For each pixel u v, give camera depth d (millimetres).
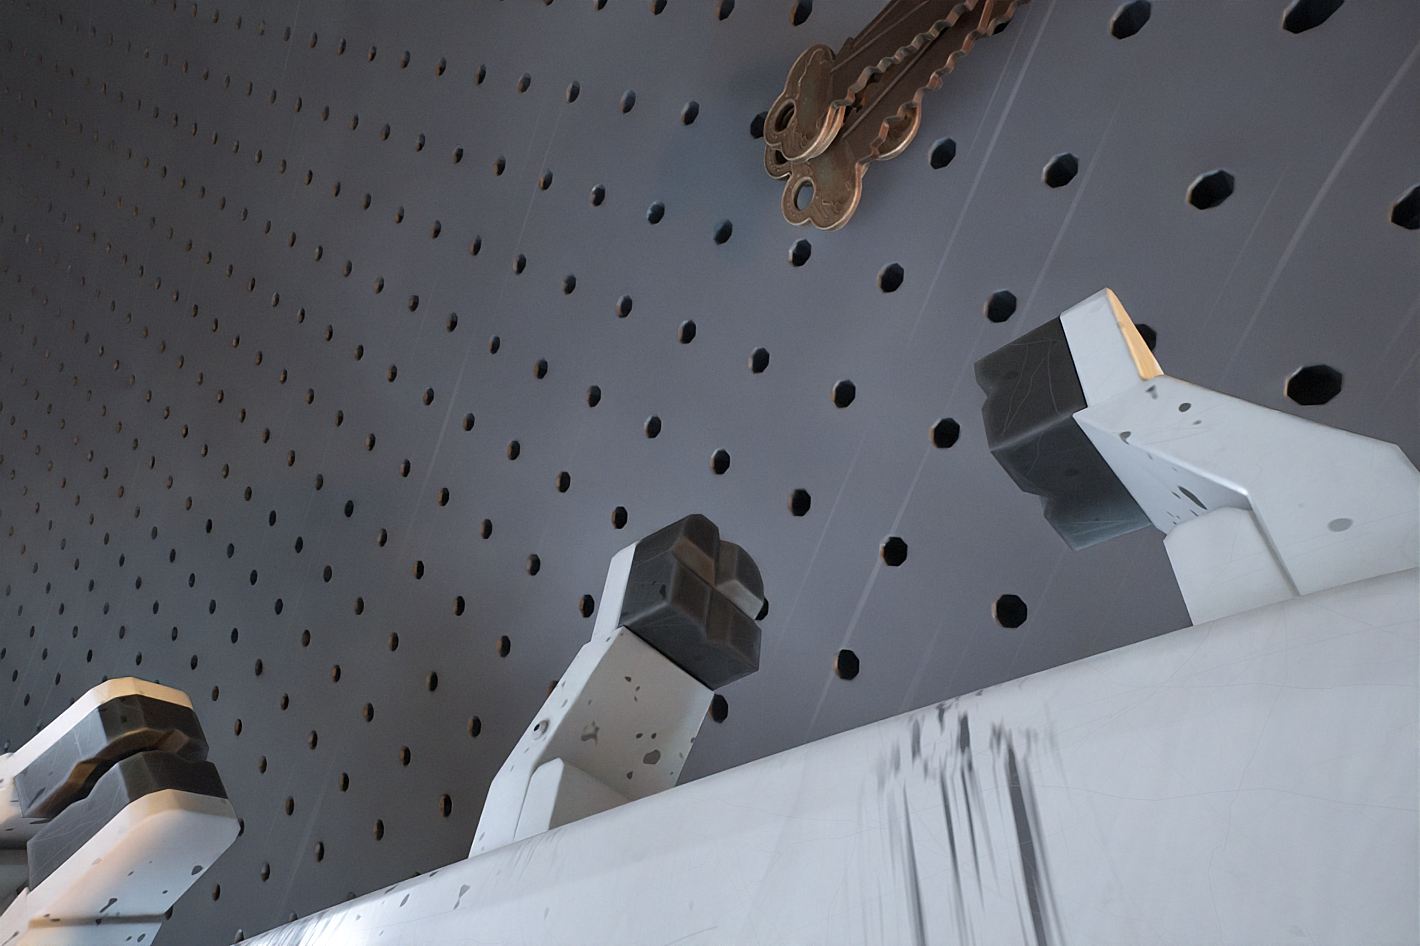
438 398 281
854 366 182
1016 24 168
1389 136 132
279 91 377
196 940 335
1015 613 167
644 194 229
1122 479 82
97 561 451
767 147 199
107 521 450
